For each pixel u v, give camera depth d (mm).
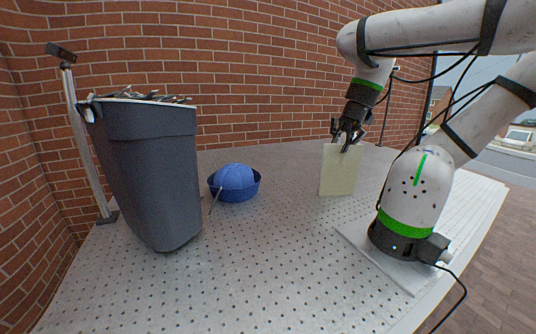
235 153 1218
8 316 590
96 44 881
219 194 623
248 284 344
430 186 312
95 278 322
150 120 291
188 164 385
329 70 1569
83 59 878
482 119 326
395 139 2346
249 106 1401
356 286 333
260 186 758
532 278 972
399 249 374
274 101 1468
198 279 350
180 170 369
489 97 312
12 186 703
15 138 746
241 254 418
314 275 363
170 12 982
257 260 402
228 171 649
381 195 449
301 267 383
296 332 259
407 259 367
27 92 788
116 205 593
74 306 255
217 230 497
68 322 226
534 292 892
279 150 1298
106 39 895
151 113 290
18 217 711
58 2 713
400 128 2314
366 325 260
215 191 625
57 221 1028
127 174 302
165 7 961
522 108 267
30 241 757
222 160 1077
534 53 247
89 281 312
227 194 611
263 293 326
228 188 629
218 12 1087
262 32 1241
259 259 405
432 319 857
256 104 1417
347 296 315
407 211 350
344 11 1421
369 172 917
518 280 963
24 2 664
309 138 1741
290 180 816
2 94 681
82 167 1068
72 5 746
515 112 277
